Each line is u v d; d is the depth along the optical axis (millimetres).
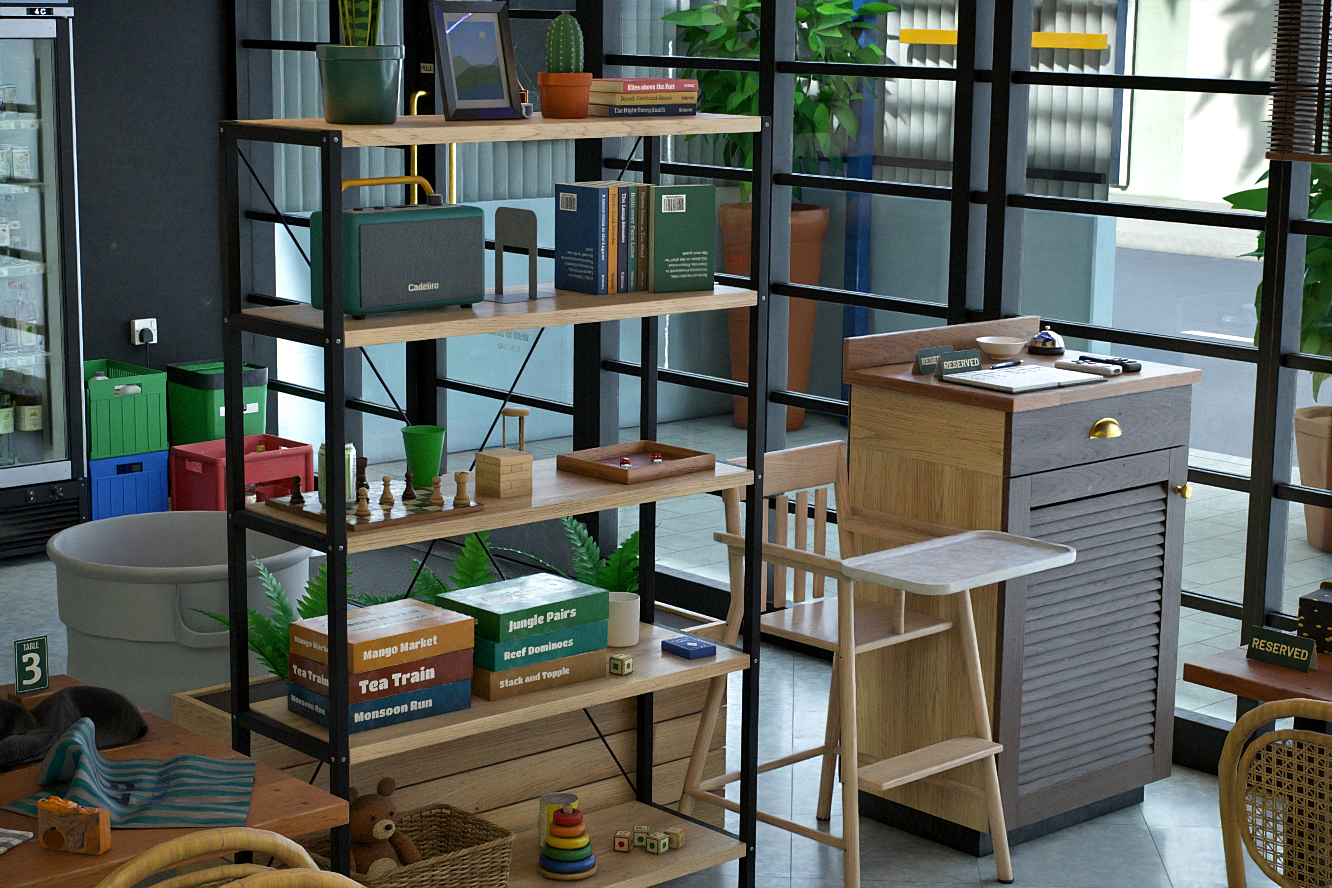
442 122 4155
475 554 4918
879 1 10187
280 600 4622
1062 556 4712
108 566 4699
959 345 5471
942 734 5173
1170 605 5396
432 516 4162
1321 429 7955
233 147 4114
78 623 4792
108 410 8000
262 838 2792
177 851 2718
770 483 4976
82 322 8391
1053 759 5197
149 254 8527
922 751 4868
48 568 7628
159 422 8141
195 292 8676
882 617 4959
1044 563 4674
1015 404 4902
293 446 8390
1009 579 4996
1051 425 5013
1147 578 5327
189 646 4686
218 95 8618
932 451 5099
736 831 5308
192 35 8512
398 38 9229
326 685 4192
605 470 4513
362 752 4100
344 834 4100
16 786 3260
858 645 4744
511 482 4350
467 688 4312
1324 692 3790
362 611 4343
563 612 4446
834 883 5004
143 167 8460
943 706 5161
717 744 5186
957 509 5065
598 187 4440
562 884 4541
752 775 4757
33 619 7010
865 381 5202
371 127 3972
